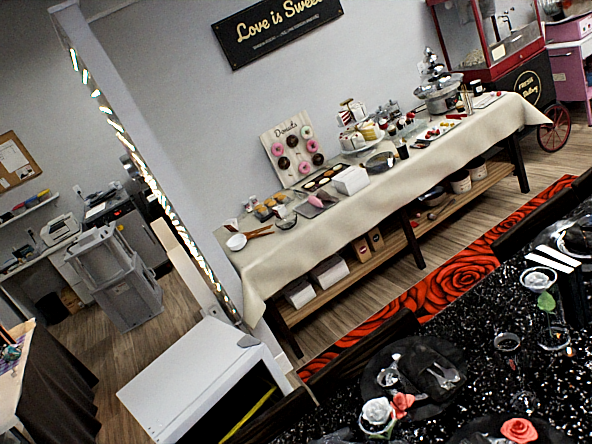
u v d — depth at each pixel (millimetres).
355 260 3145
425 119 3307
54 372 2990
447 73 3176
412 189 2847
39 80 4702
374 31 3346
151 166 2215
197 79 2914
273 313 2720
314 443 1318
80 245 3937
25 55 4602
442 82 3370
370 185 2744
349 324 2964
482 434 1165
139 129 2153
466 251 3080
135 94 2785
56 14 1912
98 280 4031
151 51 2766
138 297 4173
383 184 2762
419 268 3143
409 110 3633
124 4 2635
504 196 3468
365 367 1517
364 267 3027
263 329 2690
